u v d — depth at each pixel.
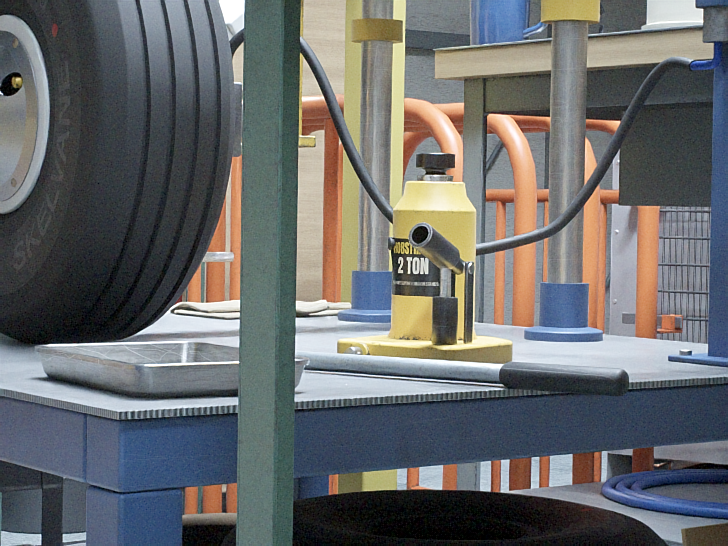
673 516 2.395
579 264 1.981
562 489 2.610
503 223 3.285
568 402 1.482
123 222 1.652
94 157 1.638
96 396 1.329
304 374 1.530
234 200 2.948
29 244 1.721
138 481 1.255
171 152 1.652
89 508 1.282
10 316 1.774
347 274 2.533
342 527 1.773
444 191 1.641
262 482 1.117
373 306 2.243
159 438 1.263
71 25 1.659
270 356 1.109
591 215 2.851
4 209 1.782
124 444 1.248
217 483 1.293
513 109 2.444
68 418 1.305
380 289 2.244
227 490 2.967
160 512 1.266
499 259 3.286
